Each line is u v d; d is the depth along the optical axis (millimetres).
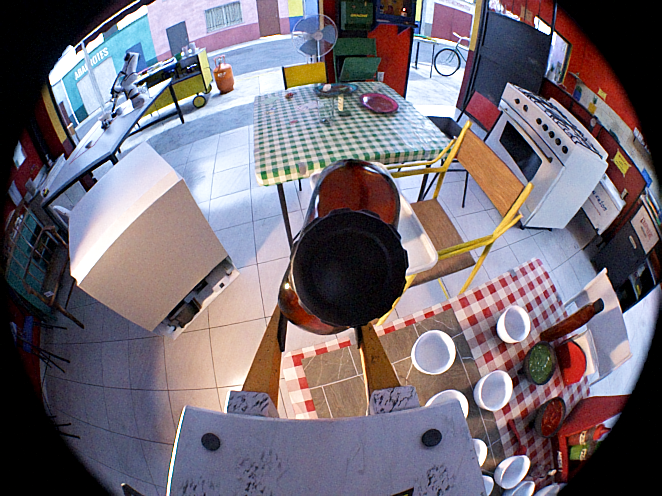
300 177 826
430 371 416
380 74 2104
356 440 55
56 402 621
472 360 445
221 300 1313
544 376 352
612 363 336
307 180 1833
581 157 836
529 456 270
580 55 1375
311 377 446
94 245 542
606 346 395
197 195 1800
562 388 353
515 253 1447
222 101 2939
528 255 1434
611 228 1215
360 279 60
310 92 1176
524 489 192
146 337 1156
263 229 1585
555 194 1143
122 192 670
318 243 61
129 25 3760
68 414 625
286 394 1040
